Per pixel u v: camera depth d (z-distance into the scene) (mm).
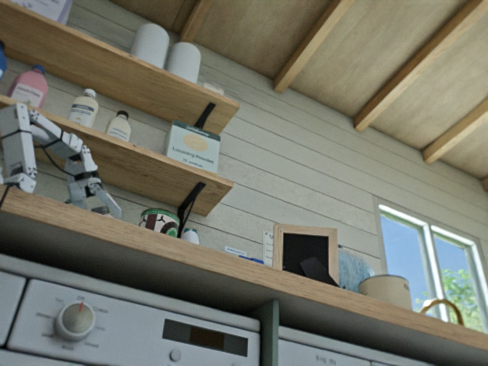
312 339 855
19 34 1439
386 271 1907
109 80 1570
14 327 625
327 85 2189
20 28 1422
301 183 1911
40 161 1385
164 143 1572
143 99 1631
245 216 1675
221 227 1597
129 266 751
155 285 805
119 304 709
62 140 946
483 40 1994
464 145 2475
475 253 2313
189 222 1542
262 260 1535
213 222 1591
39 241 699
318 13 1911
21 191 656
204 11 1836
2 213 640
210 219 1591
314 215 1855
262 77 2139
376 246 1947
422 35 1980
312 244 1046
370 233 1973
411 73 2043
